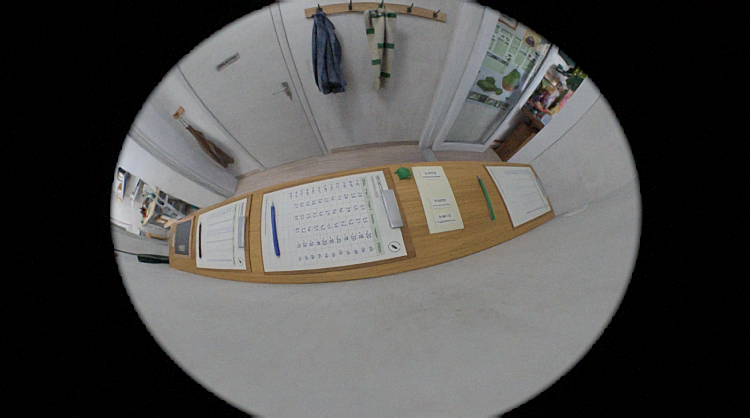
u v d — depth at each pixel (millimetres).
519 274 76
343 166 1537
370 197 295
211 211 282
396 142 1585
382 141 1550
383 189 302
